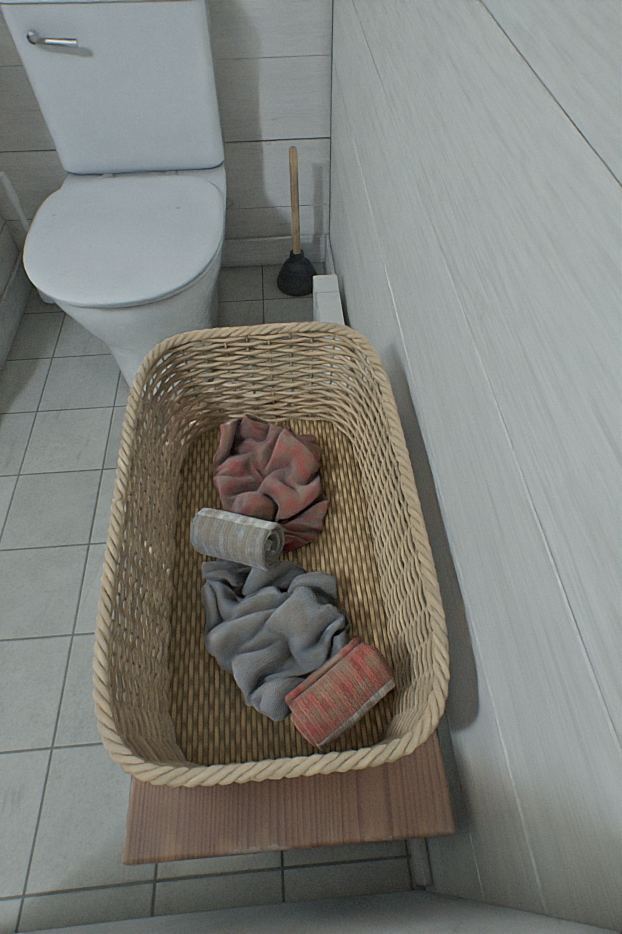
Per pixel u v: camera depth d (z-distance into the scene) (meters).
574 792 0.358
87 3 1.132
